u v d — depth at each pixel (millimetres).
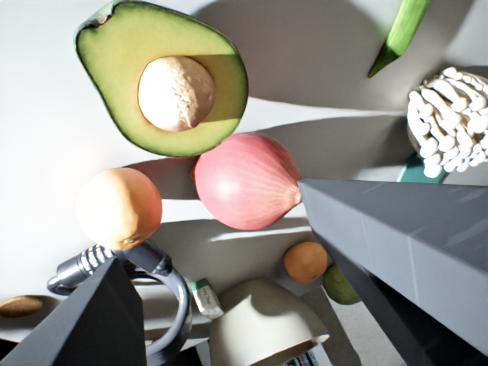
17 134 235
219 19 230
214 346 568
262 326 540
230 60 217
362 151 432
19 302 392
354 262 58
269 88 295
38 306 415
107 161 288
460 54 356
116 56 182
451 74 348
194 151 245
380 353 2471
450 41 334
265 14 240
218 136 248
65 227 330
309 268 542
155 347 348
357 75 323
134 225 272
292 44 268
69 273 354
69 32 198
